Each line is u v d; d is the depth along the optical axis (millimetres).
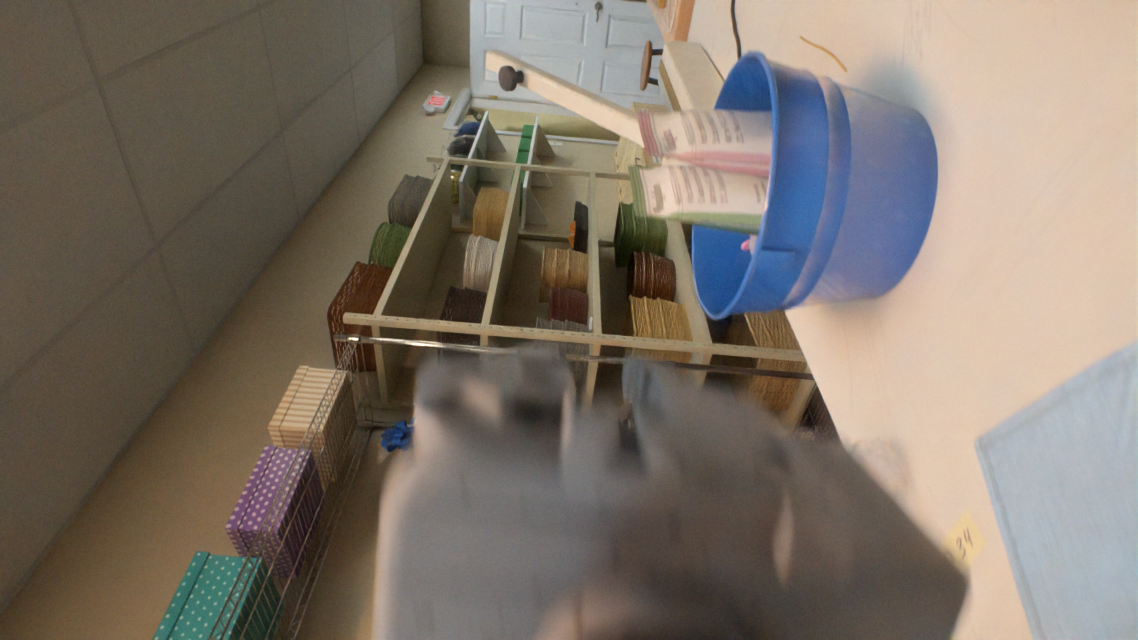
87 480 2048
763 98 536
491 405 72
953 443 391
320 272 3235
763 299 461
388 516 62
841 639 66
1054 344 319
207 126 2581
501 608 65
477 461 60
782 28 770
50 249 1815
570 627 61
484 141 4528
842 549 61
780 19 780
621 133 916
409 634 65
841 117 420
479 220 3198
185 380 2532
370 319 2228
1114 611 271
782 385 2469
